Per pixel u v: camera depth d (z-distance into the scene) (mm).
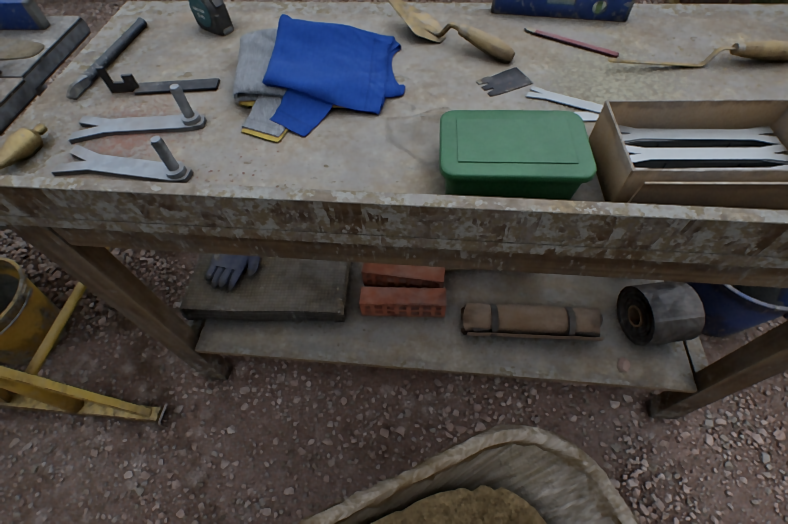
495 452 638
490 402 1176
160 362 1285
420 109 648
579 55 711
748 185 443
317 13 829
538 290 1097
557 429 1132
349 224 500
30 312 1202
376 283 1112
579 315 980
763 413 1136
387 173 573
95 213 532
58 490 1096
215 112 664
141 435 1165
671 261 499
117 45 762
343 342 1038
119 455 1139
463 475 648
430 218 476
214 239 612
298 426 1164
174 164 563
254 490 1080
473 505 609
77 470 1122
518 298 1087
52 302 1349
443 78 691
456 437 1130
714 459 1078
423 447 1122
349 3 846
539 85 670
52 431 1181
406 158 588
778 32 727
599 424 1136
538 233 479
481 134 512
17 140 597
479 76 690
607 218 447
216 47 773
